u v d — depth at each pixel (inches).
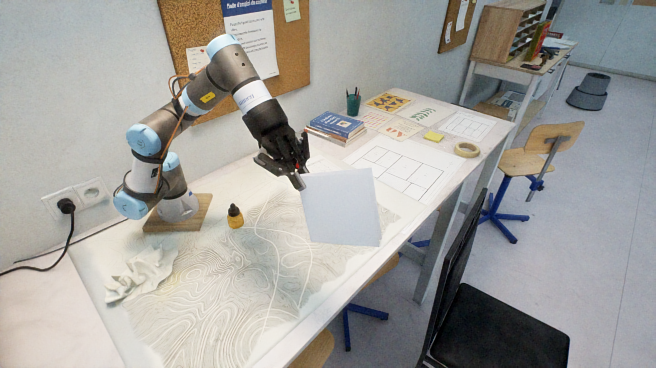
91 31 32.77
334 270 36.24
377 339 68.37
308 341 29.91
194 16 38.81
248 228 41.23
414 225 42.33
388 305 74.85
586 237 93.85
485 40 109.82
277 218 42.82
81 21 31.86
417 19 78.92
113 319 31.03
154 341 29.44
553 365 47.00
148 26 36.38
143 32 36.26
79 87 33.97
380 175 51.27
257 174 50.77
